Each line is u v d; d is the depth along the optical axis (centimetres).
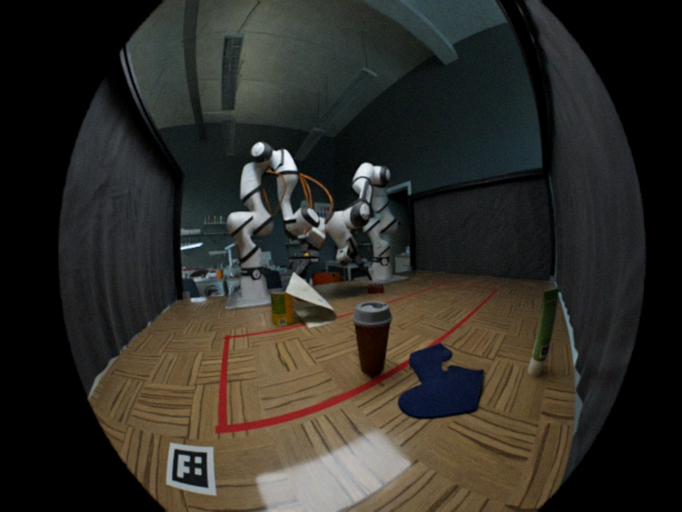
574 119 9.0
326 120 290.5
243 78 236.5
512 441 9.5
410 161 302.3
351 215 83.4
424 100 253.9
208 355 32.5
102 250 13.0
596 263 10.5
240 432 15.8
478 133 188.3
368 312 30.9
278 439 16.5
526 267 86.2
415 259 173.3
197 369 26.2
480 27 105.8
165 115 209.8
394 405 23.5
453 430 16.0
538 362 17.8
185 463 6.2
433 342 41.5
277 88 296.1
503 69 119.2
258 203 83.3
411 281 120.7
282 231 465.7
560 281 48.3
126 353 16.4
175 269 69.5
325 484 10.8
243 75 228.7
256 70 228.4
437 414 19.5
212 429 14.2
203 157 334.3
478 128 186.3
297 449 15.4
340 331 52.8
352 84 207.1
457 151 222.9
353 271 479.1
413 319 58.0
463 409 18.6
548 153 44.6
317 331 52.8
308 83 300.0
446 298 76.2
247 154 401.8
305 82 295.5
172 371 21.9
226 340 41.7
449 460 11.7
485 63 138.9
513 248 94.3
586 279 15.7
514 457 7.1
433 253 155.0
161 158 43.4
